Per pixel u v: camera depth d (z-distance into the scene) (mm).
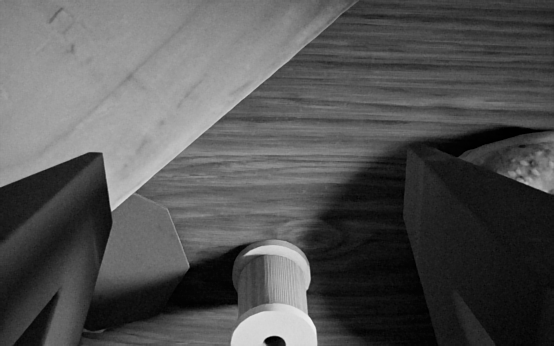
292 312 320
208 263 361
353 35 316
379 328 379
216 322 375
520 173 314
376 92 326
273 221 352
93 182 101
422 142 337
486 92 328
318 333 379
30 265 83
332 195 347
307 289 368
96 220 103
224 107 228
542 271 67
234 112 329
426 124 333
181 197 345
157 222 343
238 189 344
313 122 332
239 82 224
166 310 371
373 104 329
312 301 371
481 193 86
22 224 81
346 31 315
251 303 330
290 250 353
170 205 347
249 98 326
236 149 336
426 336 382
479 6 312
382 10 312
